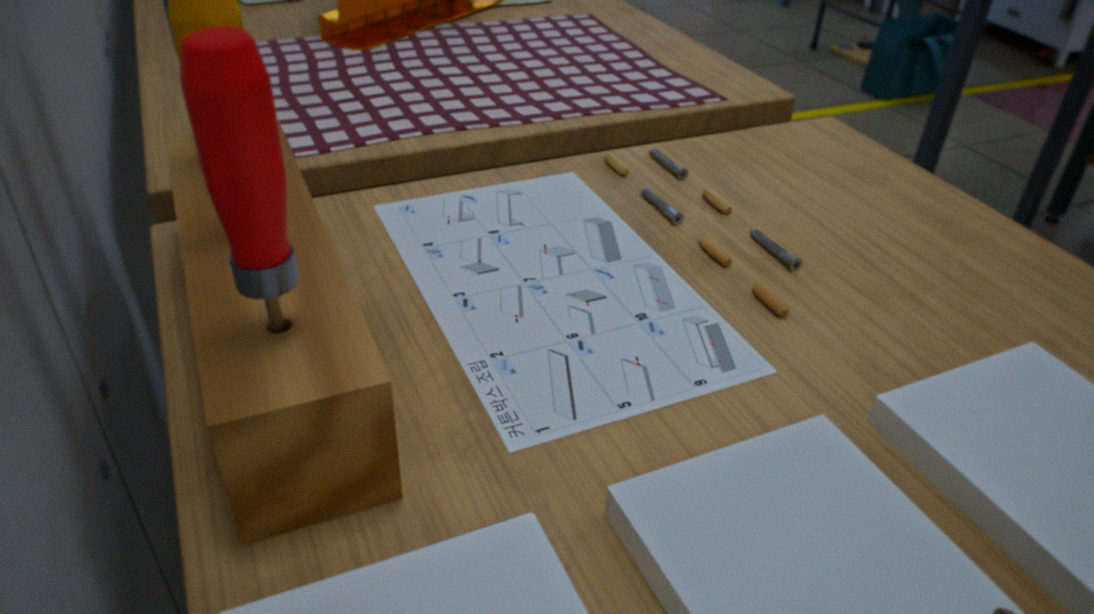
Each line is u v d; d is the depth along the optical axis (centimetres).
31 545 23.6
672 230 56.0
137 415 50.0
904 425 38.4
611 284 50.0
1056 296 51.3
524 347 44.5
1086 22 329.6
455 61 82.3
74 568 27.7
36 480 25.7
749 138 69.7
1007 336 47.5
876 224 58.1
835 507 33.8
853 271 52.6
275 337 33.3
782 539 32.3
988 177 248.2
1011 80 327.8
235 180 28.0
